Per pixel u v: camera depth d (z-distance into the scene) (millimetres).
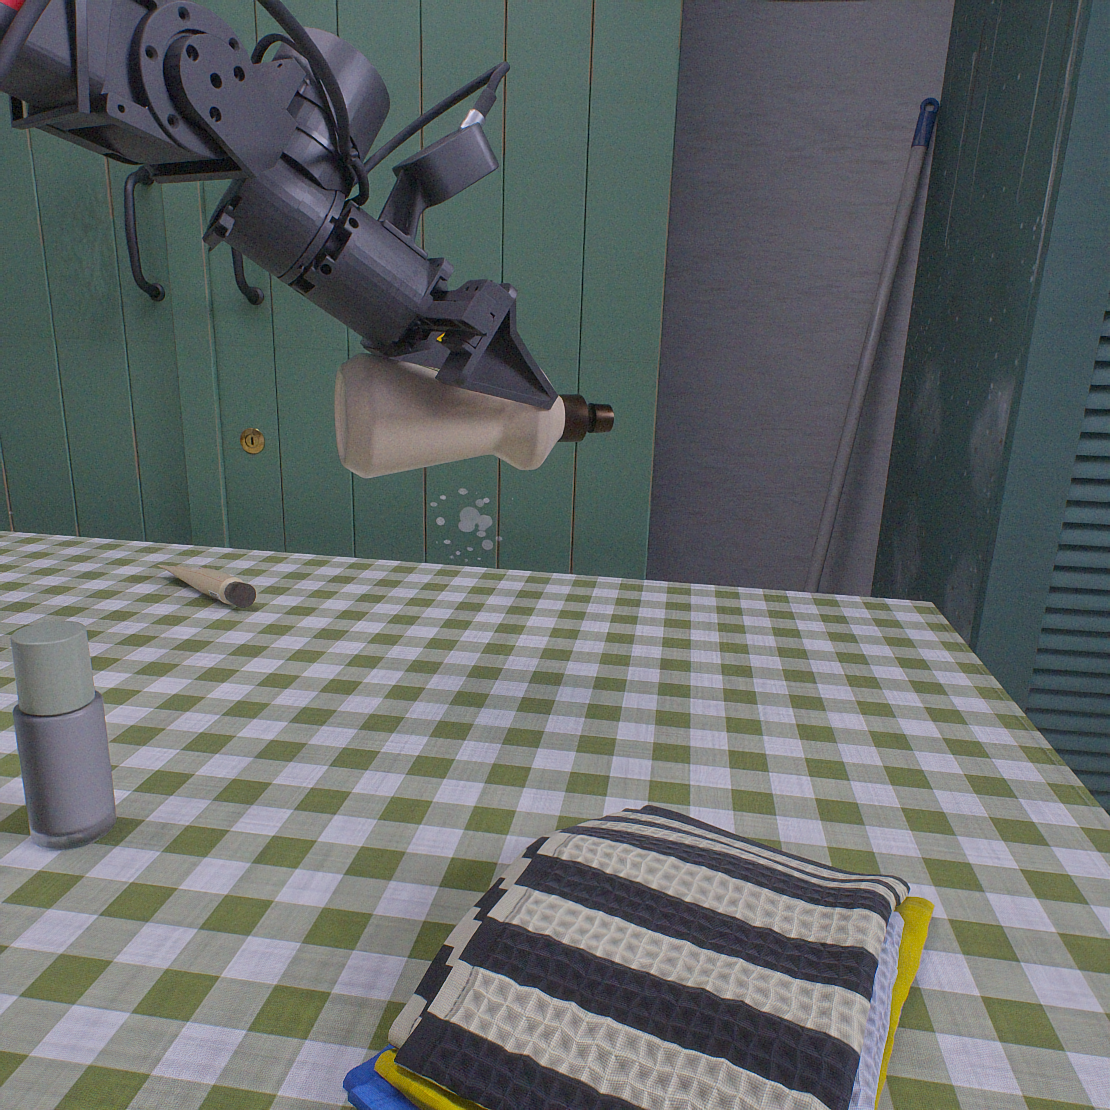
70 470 1104
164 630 745
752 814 501
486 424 522
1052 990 377
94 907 408
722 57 1355
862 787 534
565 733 589
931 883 446
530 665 698
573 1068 299
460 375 453
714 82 1365
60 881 425
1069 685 1050
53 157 1000
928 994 373
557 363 994
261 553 978
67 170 1002
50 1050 331
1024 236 982
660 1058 296
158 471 1089
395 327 477
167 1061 327
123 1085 317
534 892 366
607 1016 310
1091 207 909
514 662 703
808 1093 279
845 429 1395
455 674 676
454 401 510
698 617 821
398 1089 309
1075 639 1038
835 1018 301
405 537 1073
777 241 1416
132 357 1053
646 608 841
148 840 459
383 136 951
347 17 924
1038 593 1022
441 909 414
